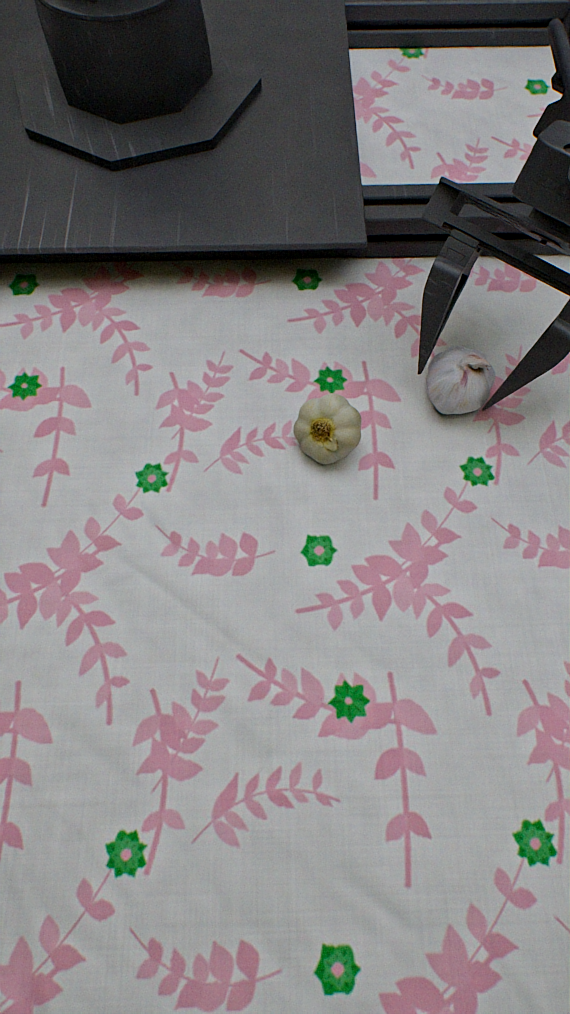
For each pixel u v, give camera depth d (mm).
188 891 321
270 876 324
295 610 378
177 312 466
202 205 445
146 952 311
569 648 370
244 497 407
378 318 464
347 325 461
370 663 366
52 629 374
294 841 330
